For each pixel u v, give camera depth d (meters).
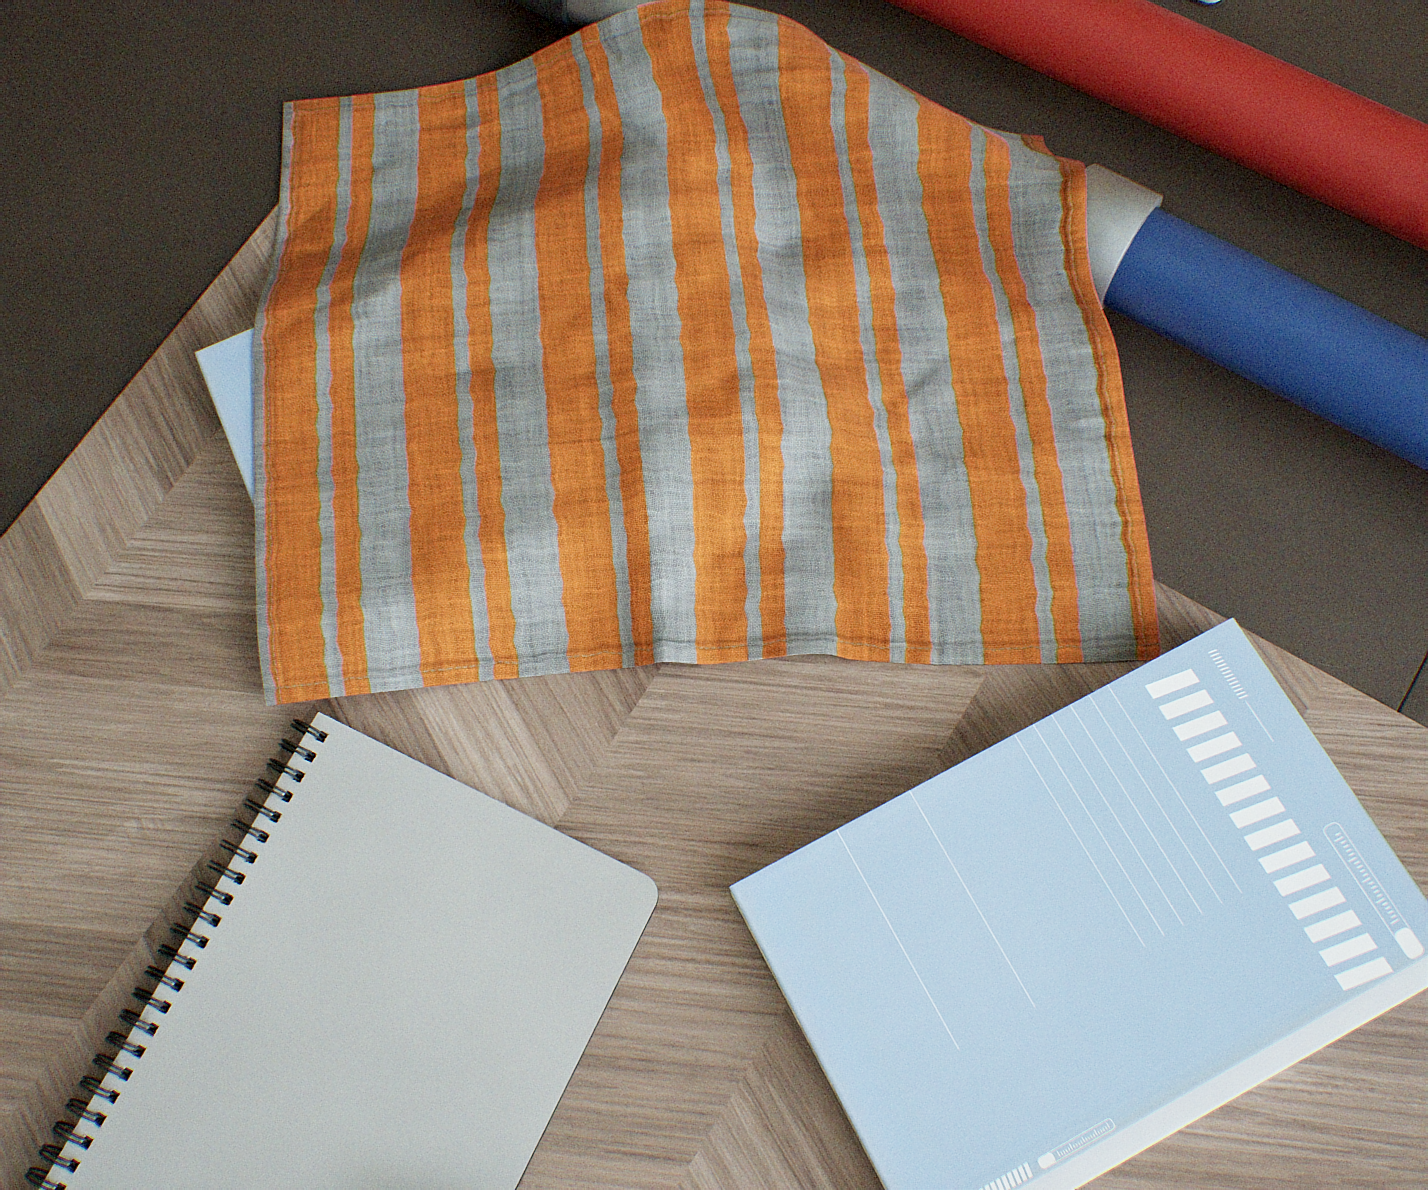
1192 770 0.539
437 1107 0.528
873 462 0.598
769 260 0.631
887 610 0.583
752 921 0.531
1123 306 0.586
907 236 0.616
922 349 0.622
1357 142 0.582
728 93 0.626
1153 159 0.648
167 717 0.588
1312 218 0.633
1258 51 0.663
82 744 0.587
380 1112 0.528
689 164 0.637
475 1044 0.534
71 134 0.686
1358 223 0.631
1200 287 0.567
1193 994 0.514
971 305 0.619
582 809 0.566
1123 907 0.525
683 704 0.578
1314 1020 0.508
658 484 0.583
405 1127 0.526
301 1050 0.536
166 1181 0.523
